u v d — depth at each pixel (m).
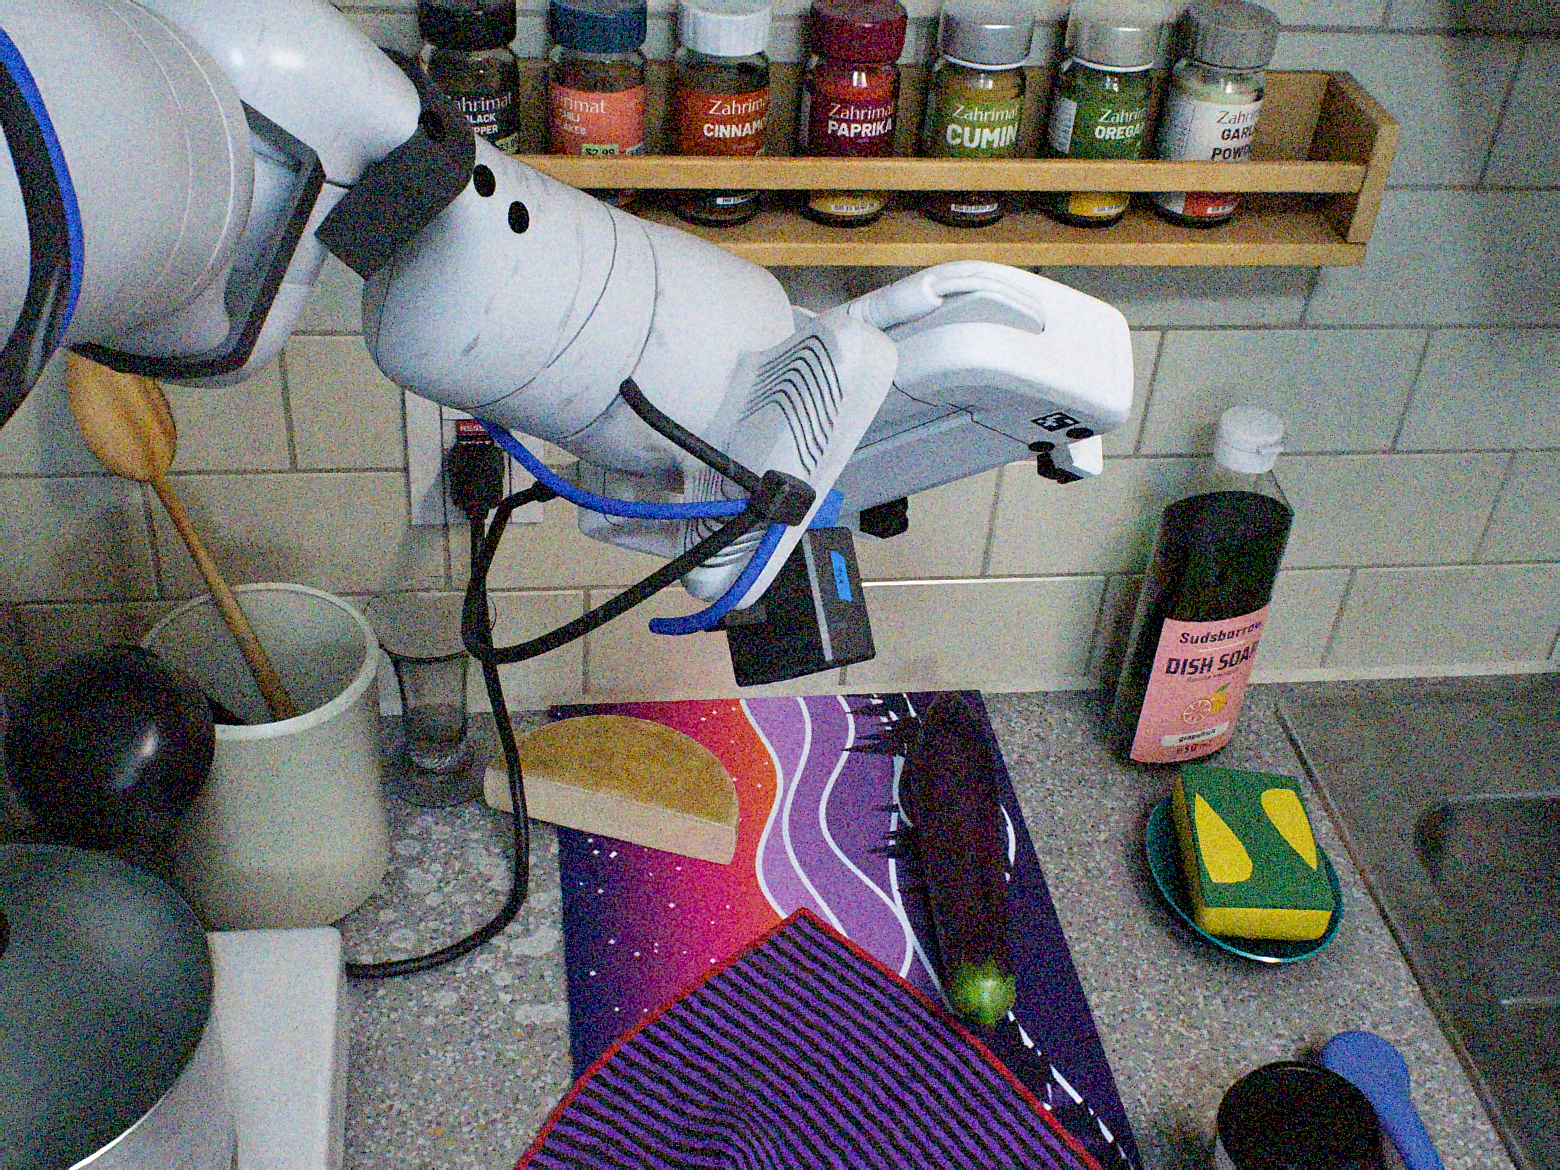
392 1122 0.834
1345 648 1.131
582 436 0.522
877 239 0.844
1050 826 1.018
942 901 0.917
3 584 0.968
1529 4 0.885
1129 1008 0.918
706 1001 0.897
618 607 0.520
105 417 0.874
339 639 0.918
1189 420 1.009
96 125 0.301
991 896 0.914
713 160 0.805
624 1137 0.829
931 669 1.094
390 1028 0.876
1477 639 1.142
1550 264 0.979
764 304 0.536
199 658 0.915
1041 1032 0.898
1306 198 0.913
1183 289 0.957
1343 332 0.987
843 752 1.049
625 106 0.799
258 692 0.949
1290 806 0.973
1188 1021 0.914
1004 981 0.873
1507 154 0.934
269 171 0.426
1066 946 0.944
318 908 0.910
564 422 0.513
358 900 0.929
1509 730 1.109
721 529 0.504
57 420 0.913
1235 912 0.920
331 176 0.439
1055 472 0.616
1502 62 0.902
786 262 0.839
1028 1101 0.863
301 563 0.986
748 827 0.996
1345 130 0.872
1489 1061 0.903
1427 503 1.069
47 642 0.994
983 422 0.553
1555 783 1.073
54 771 0.705
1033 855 0.994
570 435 0.524
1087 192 0.853
